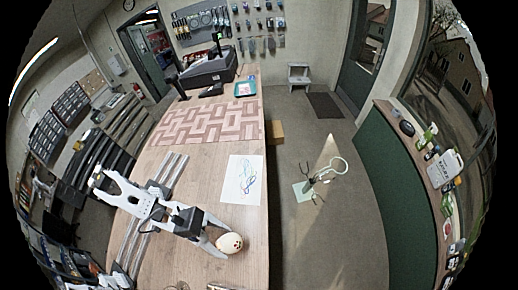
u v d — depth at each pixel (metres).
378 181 0.996
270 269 0.818
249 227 0.323
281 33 1.743
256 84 0.813
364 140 1.240
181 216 0.172
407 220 0.543
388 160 0.874
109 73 1.993
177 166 0.480
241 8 1.436
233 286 0.220
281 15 1.515
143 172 0.479
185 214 0.171
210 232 0.322
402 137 0.686
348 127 1.651
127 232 0.297
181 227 0.153
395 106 0.893
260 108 0.638
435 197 0.334
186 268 0.254
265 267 0.252
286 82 2.515
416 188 0.527
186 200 0.389
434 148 0.418
